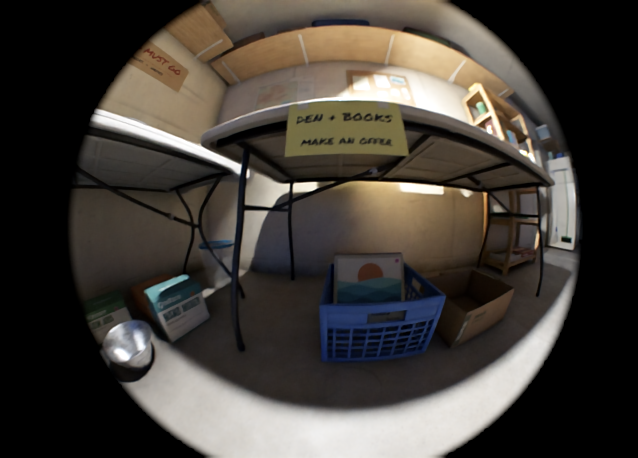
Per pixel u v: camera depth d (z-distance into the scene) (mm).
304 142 253
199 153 371
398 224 1025
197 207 1067
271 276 1096
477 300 485
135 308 296
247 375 270
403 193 1001
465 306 490
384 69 883
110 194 237
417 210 1000
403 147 233
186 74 468
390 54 723
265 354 376
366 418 151
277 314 629
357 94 945
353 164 676
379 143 239
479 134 207
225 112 1086
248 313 605
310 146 252
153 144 191
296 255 1123
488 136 198
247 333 466
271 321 570
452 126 224
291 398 219
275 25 573
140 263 476
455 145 324
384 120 233
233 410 136
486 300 420
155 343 211
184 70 421
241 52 624
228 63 704
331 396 232
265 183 1101
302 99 1002
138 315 272
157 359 156
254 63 821
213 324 465
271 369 315
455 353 268
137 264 449
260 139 384
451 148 360
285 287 925
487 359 165
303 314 643
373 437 91
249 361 329
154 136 179
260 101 1038
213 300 652
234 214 1154
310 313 653
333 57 869
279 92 1012
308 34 568
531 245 779
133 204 430
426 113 222
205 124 962
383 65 875
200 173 587
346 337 483
